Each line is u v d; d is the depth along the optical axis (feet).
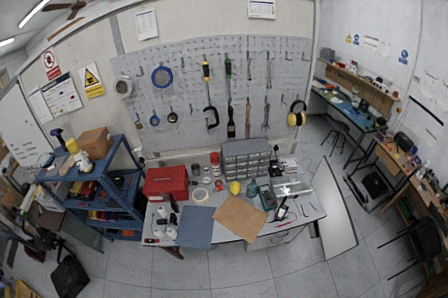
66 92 2.275
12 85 1.584
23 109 2.107
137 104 2.763
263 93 2.915
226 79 2.680
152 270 3.950
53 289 2.237
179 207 3.203
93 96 2.509
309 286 3.094
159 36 2.116
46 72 1.882
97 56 2.081
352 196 5.167
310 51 2.394
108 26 1.807
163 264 4.144
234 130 3.211
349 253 3.485
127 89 2.543
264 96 2.958
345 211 3.110
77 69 2.090
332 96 7.139
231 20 2.081
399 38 2.777
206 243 2.570
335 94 7.359
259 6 1.913
